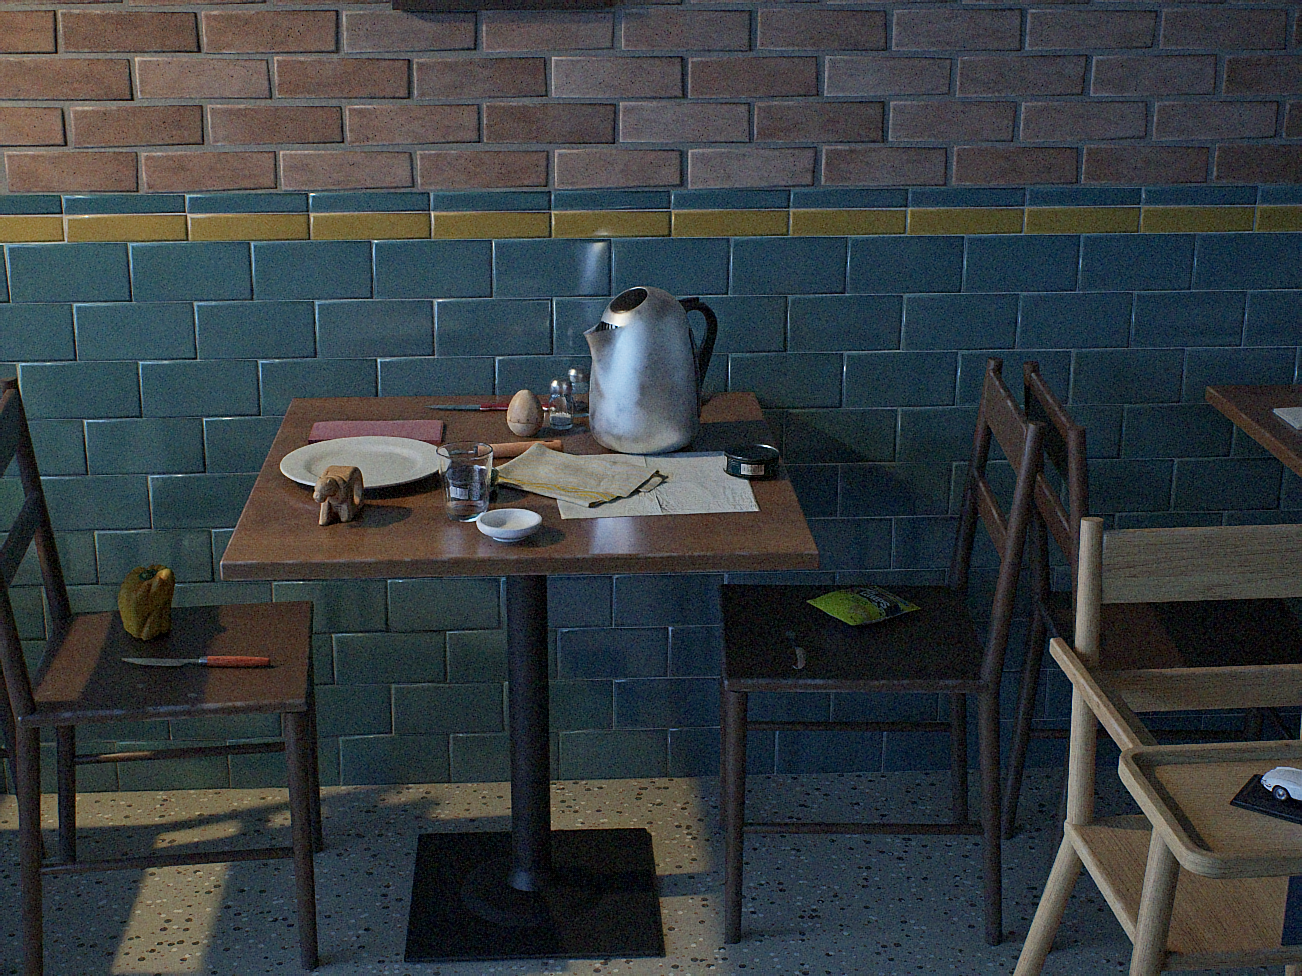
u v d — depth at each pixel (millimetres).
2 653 2693
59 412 3243
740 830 2936
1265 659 2925
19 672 2706
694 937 3019
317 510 2696
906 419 3339
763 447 2885
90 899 3123
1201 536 2162
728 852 2950
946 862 3245
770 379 3301
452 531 2614
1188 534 2160
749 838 3322
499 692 3460
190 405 3253
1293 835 1782
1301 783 1817
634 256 3217
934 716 3529
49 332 3198
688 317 3256
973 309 3282
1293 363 3350
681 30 3102
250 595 3372
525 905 3056
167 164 3121
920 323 3284
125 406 3247
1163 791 1865
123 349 3215
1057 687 3525
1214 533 2163
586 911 3067
